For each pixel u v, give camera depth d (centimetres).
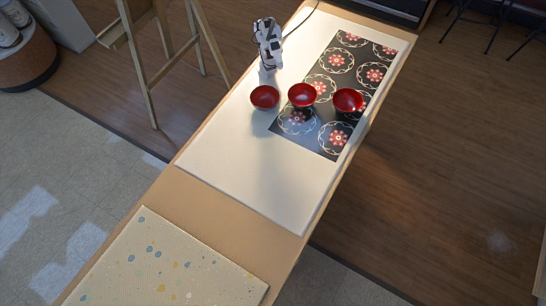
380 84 125.2
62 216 191.8
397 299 166.4
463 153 206.3
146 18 150.3
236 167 109.3
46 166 208.3
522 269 172.1
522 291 166.9
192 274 92.3
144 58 252.7
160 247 96.2
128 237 97.9
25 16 218.5
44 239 185.4
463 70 239.7
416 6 245.0
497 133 212.9
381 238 181.6
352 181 198.6
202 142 114.3
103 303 89.3
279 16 272.8
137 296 89.9
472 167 201.4
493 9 262.3
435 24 264.0
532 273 171.0
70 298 90.1
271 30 103.4
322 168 108.4
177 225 100.1
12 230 188.4
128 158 209.9
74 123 224.2
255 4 280.9
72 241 184.5
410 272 172.6
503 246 178.0
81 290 91.0
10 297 170.9
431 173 200.1
